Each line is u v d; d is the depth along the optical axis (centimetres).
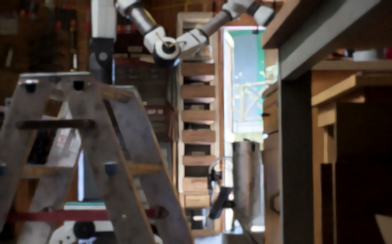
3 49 914.8
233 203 578.8
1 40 915.2
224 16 401.7
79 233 396.1
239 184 594.2
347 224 215.8
